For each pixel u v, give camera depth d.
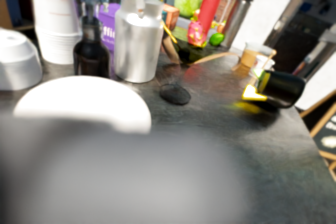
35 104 0.150
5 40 0.243
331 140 1.490
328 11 3.123
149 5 0.271
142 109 0.192
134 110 0.183
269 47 3.194
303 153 0.321
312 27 3.306
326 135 1.474
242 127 0.336
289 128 0.379
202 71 0.507
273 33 3.321
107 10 0.304
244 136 0.315
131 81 0.356
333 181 0.282
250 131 0.332
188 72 0.475
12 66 0.237
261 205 0.214
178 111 0.323
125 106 0.180
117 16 0.291
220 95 0.417
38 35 0.321
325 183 0.274
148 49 0.316
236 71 0.586
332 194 0.259
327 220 0.221
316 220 0.217
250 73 0.593
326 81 1.679
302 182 0.262
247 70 0.627
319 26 3.251
